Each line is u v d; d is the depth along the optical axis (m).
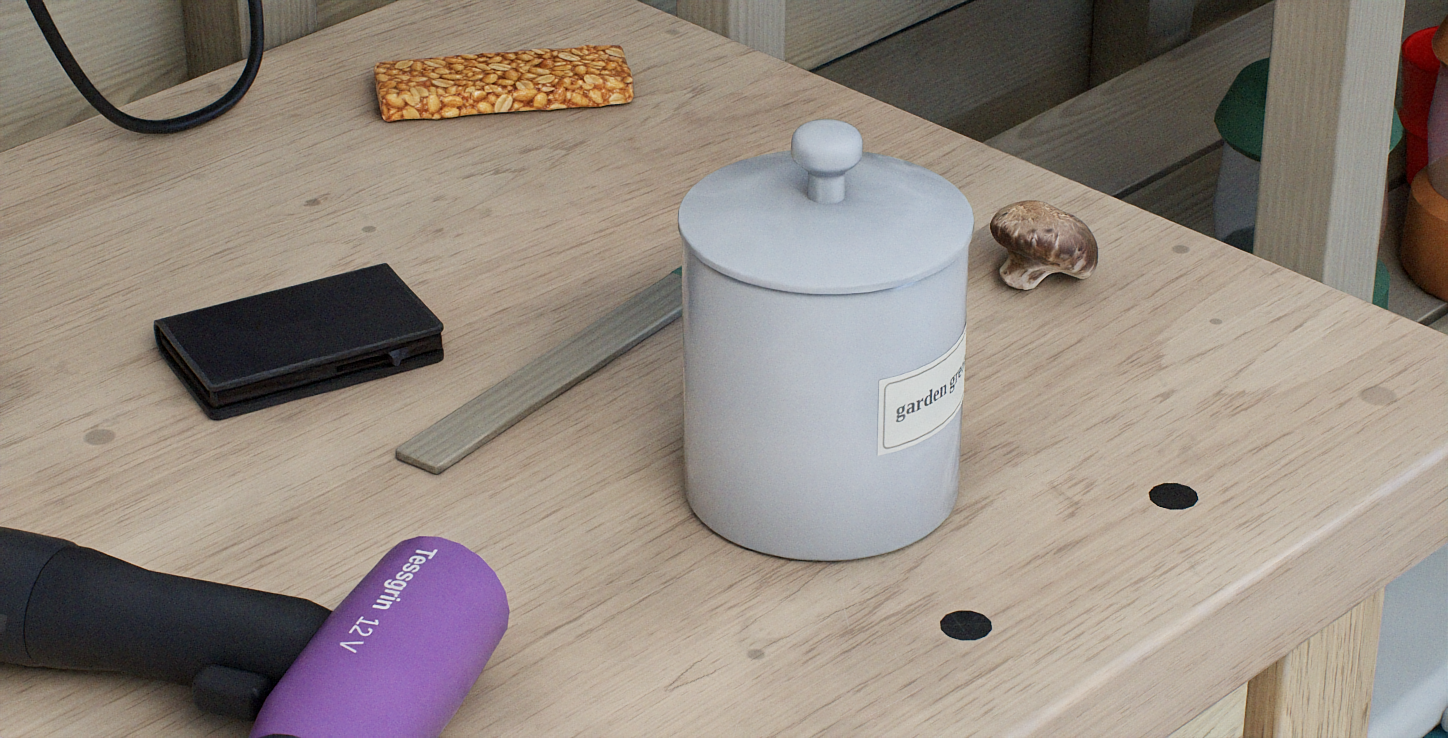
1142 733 1.182
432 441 1.274
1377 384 1.321
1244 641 1.213
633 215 1.448
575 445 1.281
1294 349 1.345
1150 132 2.061
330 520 1.235
